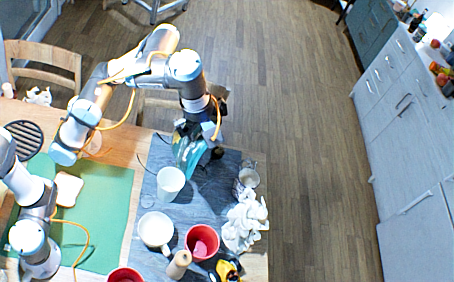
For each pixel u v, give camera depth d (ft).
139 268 3.146
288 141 8.130
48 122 3.791
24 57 4.376
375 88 8.588
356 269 6.555
